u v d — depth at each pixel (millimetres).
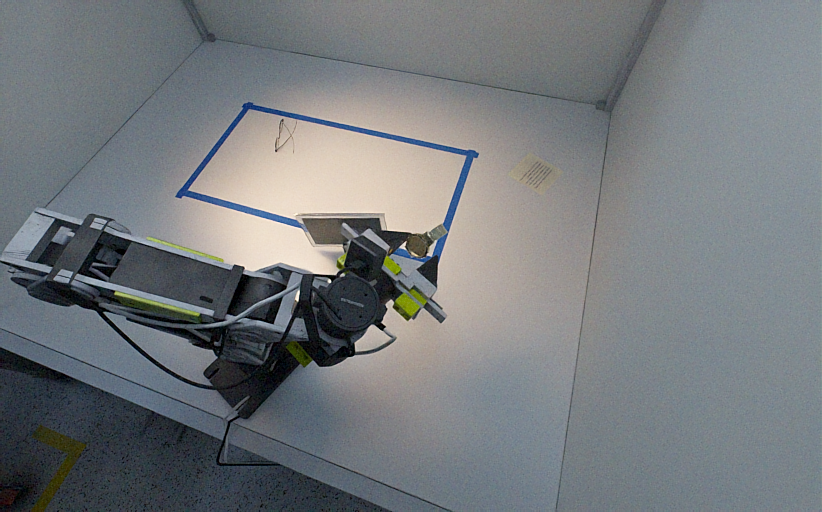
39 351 770
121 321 788
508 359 710
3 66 808
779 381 244
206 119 1070
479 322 747
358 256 463
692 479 301
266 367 680
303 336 420
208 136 1037
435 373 705
